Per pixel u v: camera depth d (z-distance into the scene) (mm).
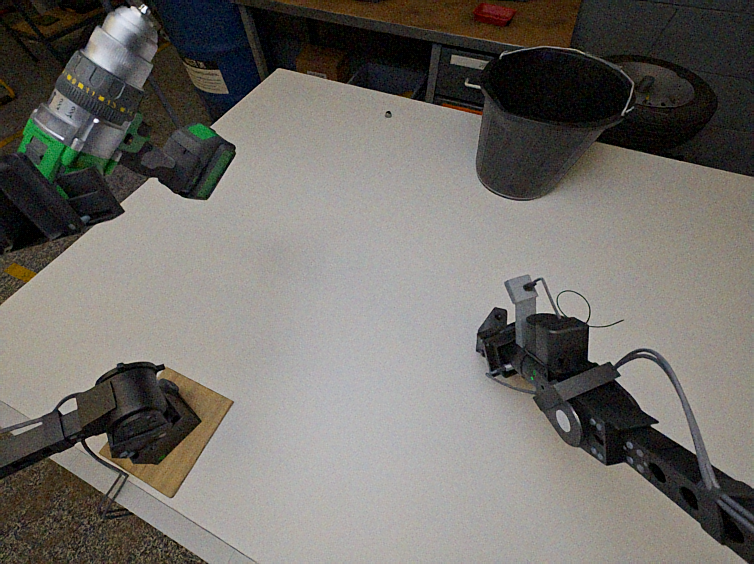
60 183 282
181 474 547
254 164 982
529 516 522
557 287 746
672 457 282
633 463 312
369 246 813
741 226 839
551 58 812
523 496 536
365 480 549
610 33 1523
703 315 707
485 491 540
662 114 1212
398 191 917
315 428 592
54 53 2705
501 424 594
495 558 495
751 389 625
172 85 2706
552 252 799
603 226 842
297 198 905
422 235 831
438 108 1133
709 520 244
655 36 1471
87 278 768
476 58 1317
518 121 663
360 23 1368
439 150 1012
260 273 773
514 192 857
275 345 677
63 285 759
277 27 2166
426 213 871
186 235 836
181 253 806
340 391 626
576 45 1606
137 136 357
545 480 548
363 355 664
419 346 673
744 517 226
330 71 1941
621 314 709
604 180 934
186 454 562
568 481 547
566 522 518
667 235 825
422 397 620
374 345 675
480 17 1294
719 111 1589
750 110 1542
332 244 818
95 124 297
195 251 809
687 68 1513
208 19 1691
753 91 1487
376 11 1375
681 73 1366
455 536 509
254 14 1839
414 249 807
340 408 610
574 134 672
